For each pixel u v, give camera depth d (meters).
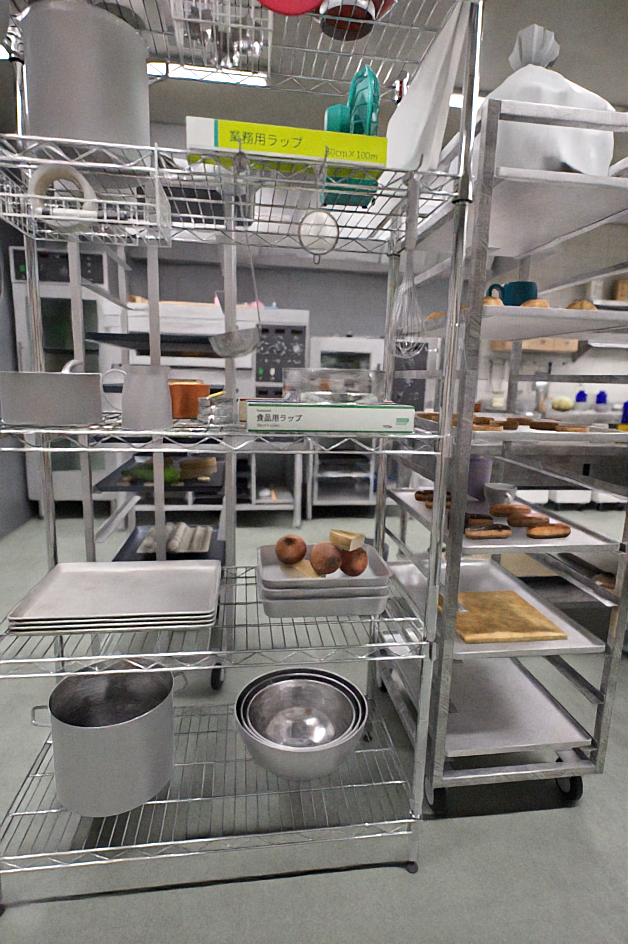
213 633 2.168
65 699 1.220
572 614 2.443
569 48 2.204
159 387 0.912
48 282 3.375
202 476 1.873
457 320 0.923
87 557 1.613
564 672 1.377
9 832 1.213
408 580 1.633
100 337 1.523
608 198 1.083
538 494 4.270
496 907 1.072
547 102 1.055
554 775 1.266
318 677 1.407
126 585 1.193
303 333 3.369
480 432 1.083
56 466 3.901
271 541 3.386
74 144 0.791
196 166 3.037
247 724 1.284
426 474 1.335
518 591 1.572
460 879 1.130
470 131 0.864
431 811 1.306
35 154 0.848
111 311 3.183
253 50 0.837
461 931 1.024
